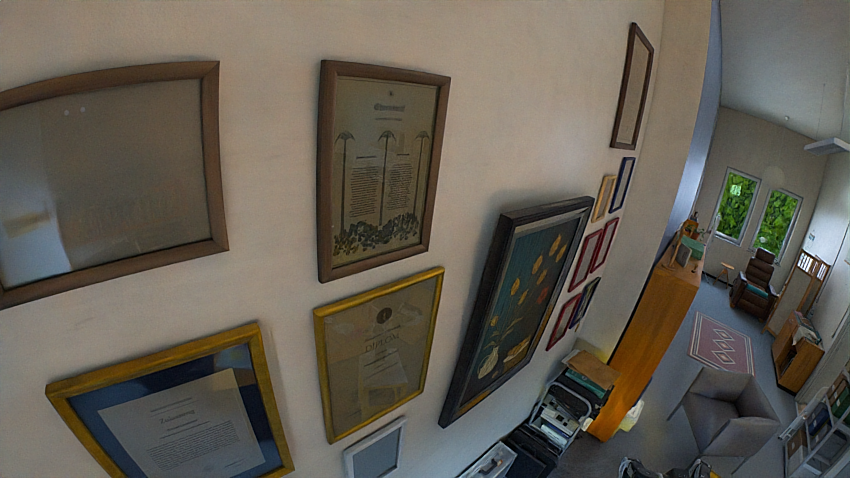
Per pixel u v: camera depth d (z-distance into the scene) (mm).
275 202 471
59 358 290
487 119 719
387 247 655
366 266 619
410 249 688
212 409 500
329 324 622
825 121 2545
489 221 883
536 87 800
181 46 294
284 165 458
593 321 2274
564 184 1134
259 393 563
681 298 1782
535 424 2302
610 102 1191
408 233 680
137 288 363
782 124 4090
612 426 2267
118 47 241
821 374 2217
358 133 508
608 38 995
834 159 3187
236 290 477
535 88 798
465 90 639
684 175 1747
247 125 397
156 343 404
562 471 2136
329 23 407
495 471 1826
